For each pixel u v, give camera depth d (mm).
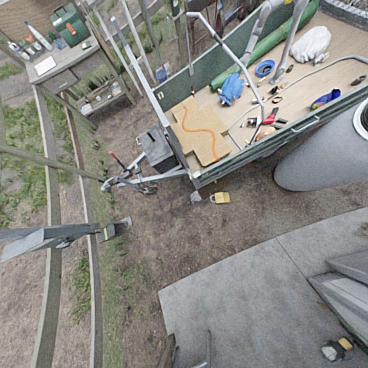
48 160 1603
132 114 2647
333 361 1233
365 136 787
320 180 1120
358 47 1325
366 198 1437
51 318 1148
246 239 1555
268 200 1614
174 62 2738
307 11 1434
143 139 1399
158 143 1324
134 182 1606
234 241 1579
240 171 1796
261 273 1436
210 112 1412
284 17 1501
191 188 1903
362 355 1219
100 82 3102
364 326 1030
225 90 1397
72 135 2291
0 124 1505
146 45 2963
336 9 1449
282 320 1325
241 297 1425
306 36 1391
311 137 1078
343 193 1481
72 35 1906
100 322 1407
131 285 1737
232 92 1368
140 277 1735
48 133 1896
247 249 1520
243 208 1655
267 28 1490
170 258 1706
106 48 2036
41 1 1904
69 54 1956
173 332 1496
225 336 1387
